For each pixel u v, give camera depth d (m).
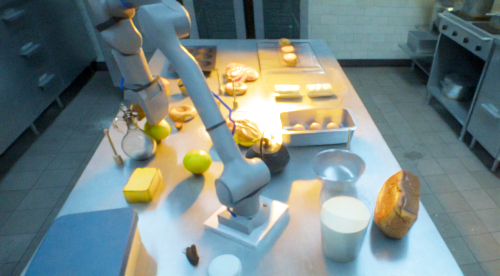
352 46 4.015
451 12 2.899
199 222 0.803
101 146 1.015
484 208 2.272
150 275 0.681
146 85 0.876
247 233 0.759
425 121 3.188
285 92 1.330
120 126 1.109
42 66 2.606
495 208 2.279
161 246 0.740
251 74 1.446
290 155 1.046
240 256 0.734
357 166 0.963
